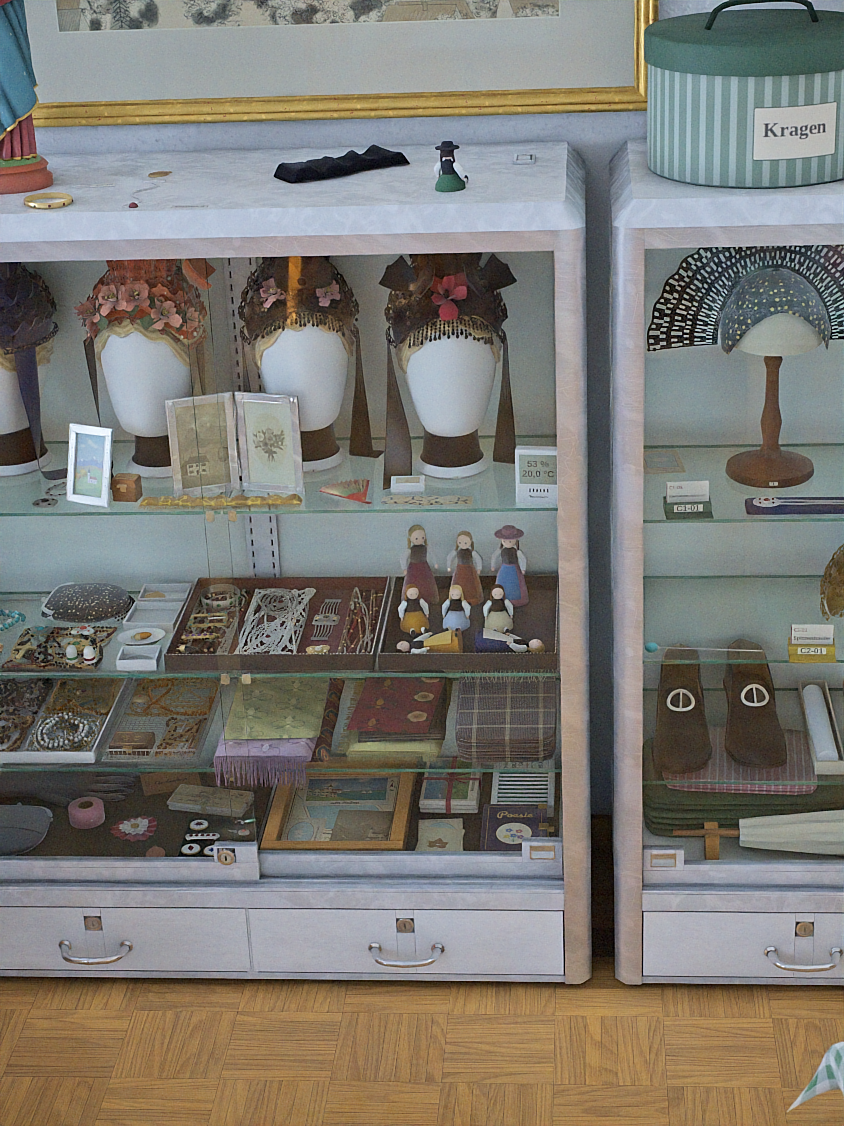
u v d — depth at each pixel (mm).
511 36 2846
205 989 3055
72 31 2891
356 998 3017
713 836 2985
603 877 3295
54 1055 2920
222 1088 2834
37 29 2893
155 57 2897
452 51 2861
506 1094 2796
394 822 3086
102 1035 2959
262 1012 2995
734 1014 2942
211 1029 2962
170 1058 2902
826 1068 1749
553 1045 2892
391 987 3039
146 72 2906
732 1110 2745
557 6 2824
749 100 2524
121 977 3093
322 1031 2946
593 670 3258
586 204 2949
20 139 2726
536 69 2862
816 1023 2915
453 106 2880
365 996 3021
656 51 2589
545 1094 2792
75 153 2977
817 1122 2715
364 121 2924
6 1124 2782
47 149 2978
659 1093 2784
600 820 3355
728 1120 2726
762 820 2985
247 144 2952
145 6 2868
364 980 3059
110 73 2911
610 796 3351
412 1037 2923
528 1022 2945
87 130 2962
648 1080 2811
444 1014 2971
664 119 2614
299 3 2850
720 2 2818
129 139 2962
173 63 2898
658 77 2607
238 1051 2910
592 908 3213
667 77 2586
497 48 2854
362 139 2935
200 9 2864
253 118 2904
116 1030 2969
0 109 2688
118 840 3128
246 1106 2796
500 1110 2765
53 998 3050
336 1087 2825
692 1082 2803
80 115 2927
